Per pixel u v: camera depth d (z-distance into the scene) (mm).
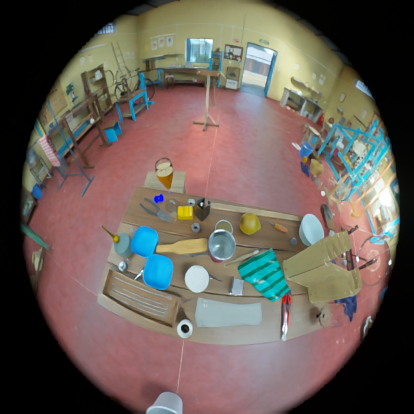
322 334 799
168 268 425
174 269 432
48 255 872
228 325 348
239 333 339
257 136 2487
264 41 2758
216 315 362
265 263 462
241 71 4028
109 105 3050
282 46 2684
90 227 1215
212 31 2786
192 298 388
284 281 430
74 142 1249
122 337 748
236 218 555
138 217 515
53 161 900
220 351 809
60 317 583
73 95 1560
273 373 666
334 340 715
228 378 671
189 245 434
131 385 504
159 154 1917
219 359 770
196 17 2286
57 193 1383
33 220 1001
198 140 2173
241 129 2558
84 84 1725
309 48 2230
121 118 2485
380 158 896
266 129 2759
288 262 428
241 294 404
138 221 507
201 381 648
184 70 3748
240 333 339
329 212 1560
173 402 431
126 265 406
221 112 2968
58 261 898
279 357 750
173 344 809
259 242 508
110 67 2383
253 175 1844
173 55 3641
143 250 445
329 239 279
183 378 650
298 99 4266
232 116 2895
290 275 406
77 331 606
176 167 1788
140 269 415
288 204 1644
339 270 242
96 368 472
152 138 2152
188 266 443
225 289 413
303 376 575
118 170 1704
